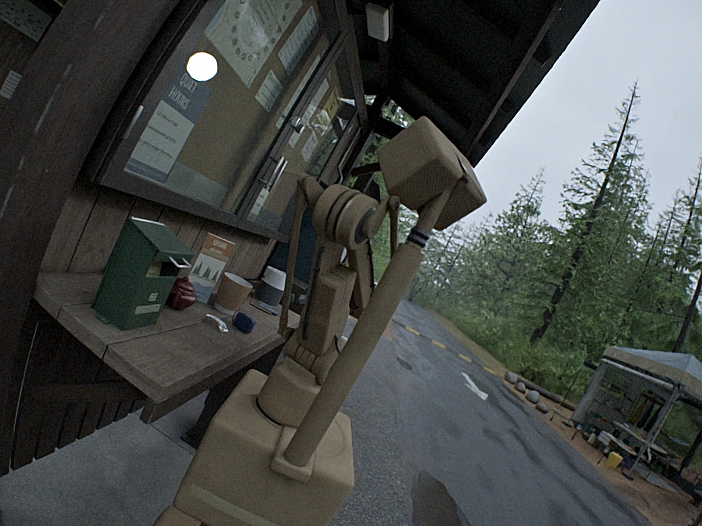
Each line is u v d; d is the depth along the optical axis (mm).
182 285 954
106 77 571
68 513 937
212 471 705
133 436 1561
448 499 2402
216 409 1773
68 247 744
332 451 810
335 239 684
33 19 2625
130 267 684
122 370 597
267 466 703
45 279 671
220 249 1118
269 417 825
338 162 2562
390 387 4671
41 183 549
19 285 586
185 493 706
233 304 1154
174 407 673
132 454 1442
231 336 995
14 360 693
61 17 501
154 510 1206
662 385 5483
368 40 2312
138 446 1516
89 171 646
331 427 932
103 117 615
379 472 2419
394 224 710
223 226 1457
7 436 720
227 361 873
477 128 2158
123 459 1378
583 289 14653
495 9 1324
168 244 729
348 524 1711
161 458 1530
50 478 1026
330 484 704
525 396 9479
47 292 631
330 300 735
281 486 704
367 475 2310
